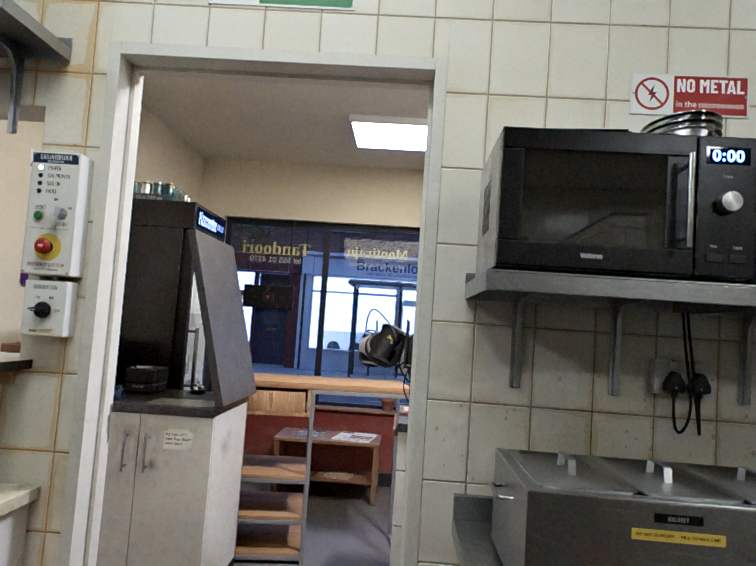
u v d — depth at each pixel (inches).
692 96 65.44
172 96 159.95
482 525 61.03
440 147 66.16
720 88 65.39
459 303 65.00
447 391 64.41
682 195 48.59
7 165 114.58
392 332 96.34
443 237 65.57
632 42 66.24
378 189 215.93
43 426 65.80
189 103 164.32
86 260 66.88
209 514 109.79
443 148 66.23
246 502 145.85
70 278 66.82
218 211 217.60
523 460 50.85
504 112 66.25
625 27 66.39
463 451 63.90
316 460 210.17
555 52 66.49
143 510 108.16
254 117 171.97
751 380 63.29
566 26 66.64
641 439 63.30
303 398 139.17
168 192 143.53
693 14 66.19
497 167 51.50
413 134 171.29
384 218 215.12
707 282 47.14
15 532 62.94
